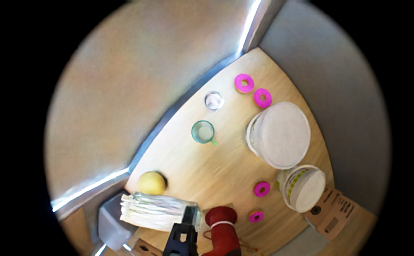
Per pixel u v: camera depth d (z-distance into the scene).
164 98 0.336
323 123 0.421
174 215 0.126
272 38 0.268
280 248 0.682
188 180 0.476
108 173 0.302
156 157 0.447
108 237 0.271
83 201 0.131
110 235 0.265
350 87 0.135
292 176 0.391
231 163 0.474
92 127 0.131
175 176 0.469
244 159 0.475
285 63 0.352
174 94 0.368
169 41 0.142
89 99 0.085
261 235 0.594
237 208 0.523
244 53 0.381
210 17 0.126
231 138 0.453
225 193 0.500
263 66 0.398
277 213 0.559
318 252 0.332
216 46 0.271
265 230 0.585
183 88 0.382
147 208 0.111
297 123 0.259
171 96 0.363
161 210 0.120
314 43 0.140
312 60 0.218
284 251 0.618
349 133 0.264
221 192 0.498
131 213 0.096
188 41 0.179
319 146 0.497
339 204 0.334
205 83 0.404
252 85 0.385
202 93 0.411
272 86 0.420
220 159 0.467
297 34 0.162
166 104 0.380
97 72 0.066
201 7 0.082
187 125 0.432
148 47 0.119
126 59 0.103
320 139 0.489
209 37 0.207
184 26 0.123
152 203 0.121
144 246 0.511
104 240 0.286
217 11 0.110
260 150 0.272
